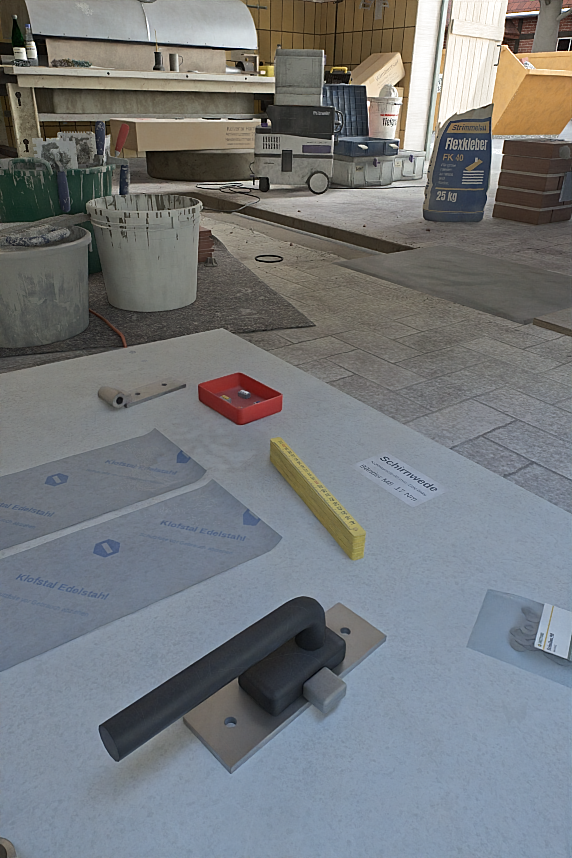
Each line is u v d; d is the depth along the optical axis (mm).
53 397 1029
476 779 463
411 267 2406
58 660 552
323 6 6702
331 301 2004
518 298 2059
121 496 778
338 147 4414
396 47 6080
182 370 1141
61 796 446
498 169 5904
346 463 861
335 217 3394
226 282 2171
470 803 447
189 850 415
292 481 800
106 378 1102
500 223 3330
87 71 4428
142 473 827
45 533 710
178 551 687
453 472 846
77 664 549
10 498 770
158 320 1795
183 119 4685
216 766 468
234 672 448
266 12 6401
